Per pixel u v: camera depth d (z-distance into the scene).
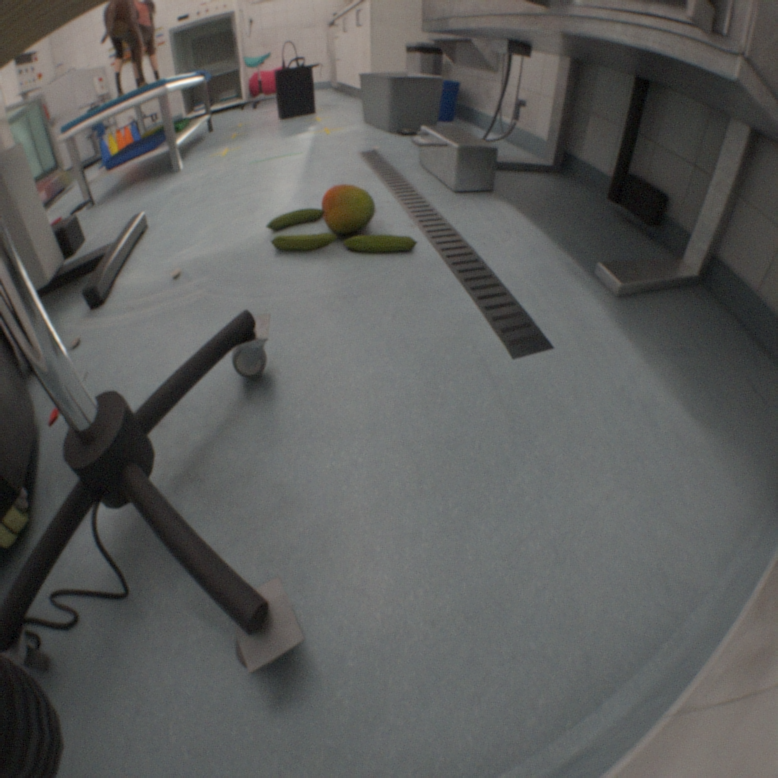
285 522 0.414
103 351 0.623
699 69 0.307
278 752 0.254
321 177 1.246
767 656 0.115
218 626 0.328
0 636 0.174
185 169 1.609
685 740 0.124
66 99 2.236
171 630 0.316
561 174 1.452
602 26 0.429
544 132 1.511
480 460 0.472
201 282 0.773
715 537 0.367
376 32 2.189
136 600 0.330
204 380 0.564
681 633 0.296
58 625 0.278
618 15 0.375
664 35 0.321
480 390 0.553
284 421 0.511
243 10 3.188
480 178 1.116
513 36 0.836
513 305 0.702
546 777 0.222
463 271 0.780
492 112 1.886
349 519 0.419
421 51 2.028
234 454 0.473
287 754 0.254
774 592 0.172
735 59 0.227
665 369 0.596
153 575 0.353
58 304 0.782
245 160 1.546
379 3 2.032
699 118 0.709
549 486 0.444
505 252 0.855
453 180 1.108
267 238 0.904
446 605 0.355
